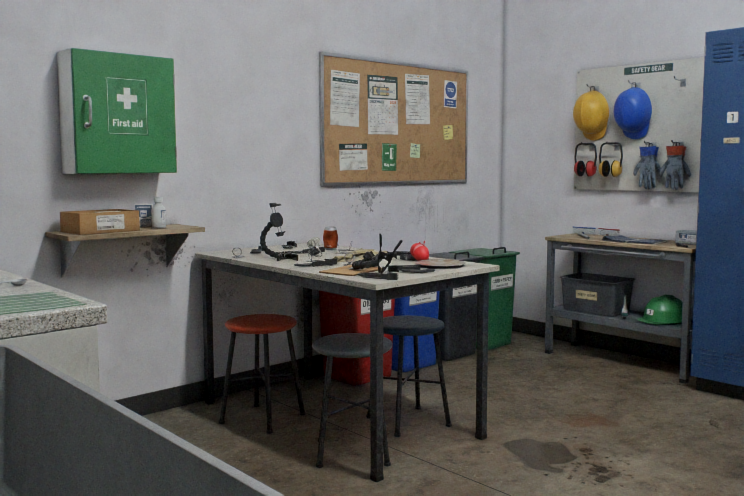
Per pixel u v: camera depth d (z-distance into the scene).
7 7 2.891
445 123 4.654
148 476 0.777
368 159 4.230
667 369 4.160
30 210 3.005
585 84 4.561
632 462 2.864
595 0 4.496
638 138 4.321
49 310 1.306
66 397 0.948
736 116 3.501
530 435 3.150
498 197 5.104
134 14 3.242
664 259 3.929
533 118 4.884
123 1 3.205
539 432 3.186
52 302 1.376
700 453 2.953
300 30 3.858
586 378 3.987
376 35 4.223
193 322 3.553
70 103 2.956
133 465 0.804
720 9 3.962
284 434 3.165
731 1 3.918
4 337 1.243
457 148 4.750
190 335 3.547
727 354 3.609
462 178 4.805
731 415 3.398
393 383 3.900
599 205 4.573
